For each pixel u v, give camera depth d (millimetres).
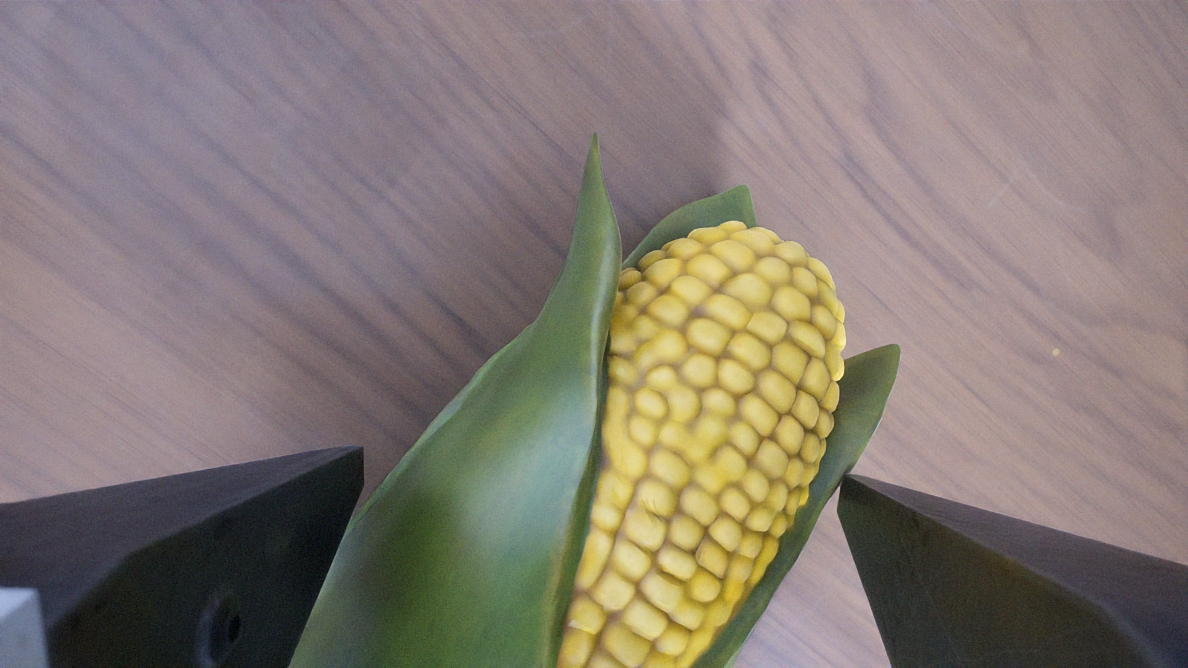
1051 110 147
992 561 68
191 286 129
